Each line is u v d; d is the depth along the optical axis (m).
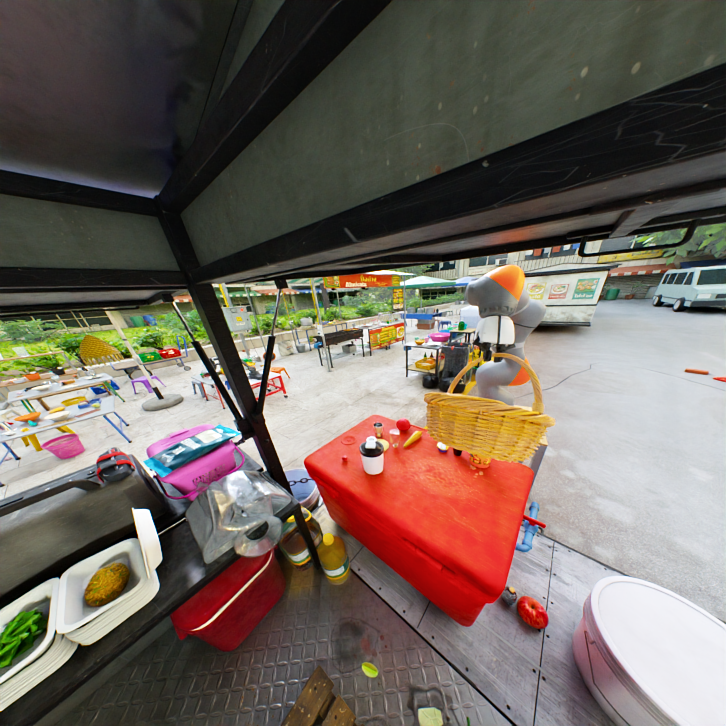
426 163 0.193
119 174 0.450
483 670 0.670
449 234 0.240
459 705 0.616
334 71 0.207
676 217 0.396
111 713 0.639
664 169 0.115
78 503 0.578
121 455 0.682
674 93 0.102
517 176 0.144
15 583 0.526
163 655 0.739
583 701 0.610
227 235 0.434
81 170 0.426
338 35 0.185
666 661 0.500
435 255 0.687
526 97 0.146
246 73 0.233
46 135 0.355
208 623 0.629
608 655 0.531
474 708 0.610
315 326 6.113
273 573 0.795
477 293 0.727
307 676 0.679
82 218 0.455
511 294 0.672
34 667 0.395
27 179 0.388
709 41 0.106
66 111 0.329
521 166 0.141
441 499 0.717
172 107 0.351
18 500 0.587
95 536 0.610
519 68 0.143
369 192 0.233
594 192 0.139
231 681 0.679
